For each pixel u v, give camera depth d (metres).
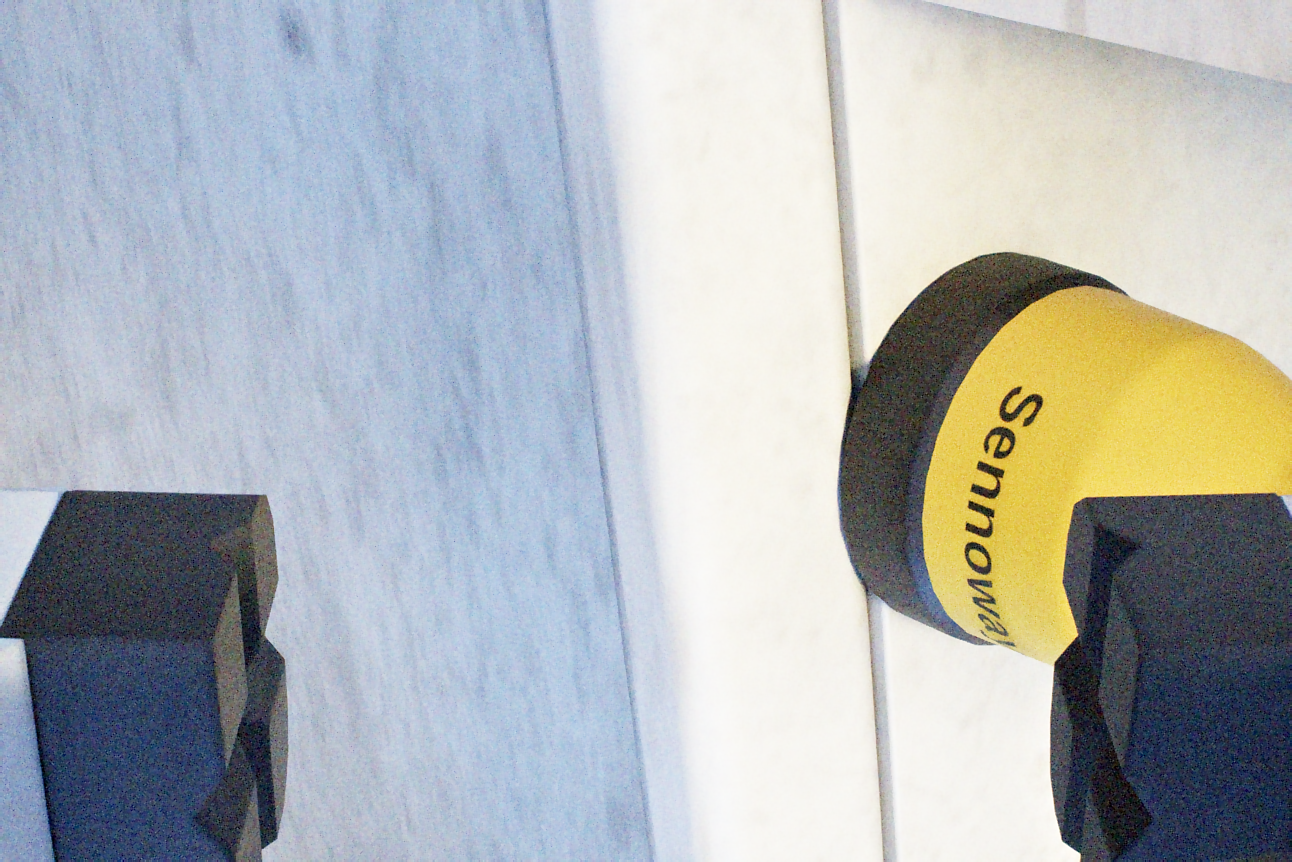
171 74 0.475
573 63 0.303
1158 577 0.104
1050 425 0.315
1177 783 0.101
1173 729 0.100
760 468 0.329
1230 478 0.301
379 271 0.437
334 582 0.500
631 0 0.293
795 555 0.338
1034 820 0.396
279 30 0.434
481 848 0.492
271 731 0.114
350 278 0.447
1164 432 0.307
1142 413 0.309
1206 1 0.265
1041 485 0.313
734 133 0.308
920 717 0.368
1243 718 0.100
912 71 0.326
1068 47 0.346
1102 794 0.107
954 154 0.336
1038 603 0.317
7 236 0.579
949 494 0.324
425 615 0.473
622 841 0.444
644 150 0.302
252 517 0.109
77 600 0.101
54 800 0.102
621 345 0.318
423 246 0.421
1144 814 0.103
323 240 0.450
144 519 0.108
